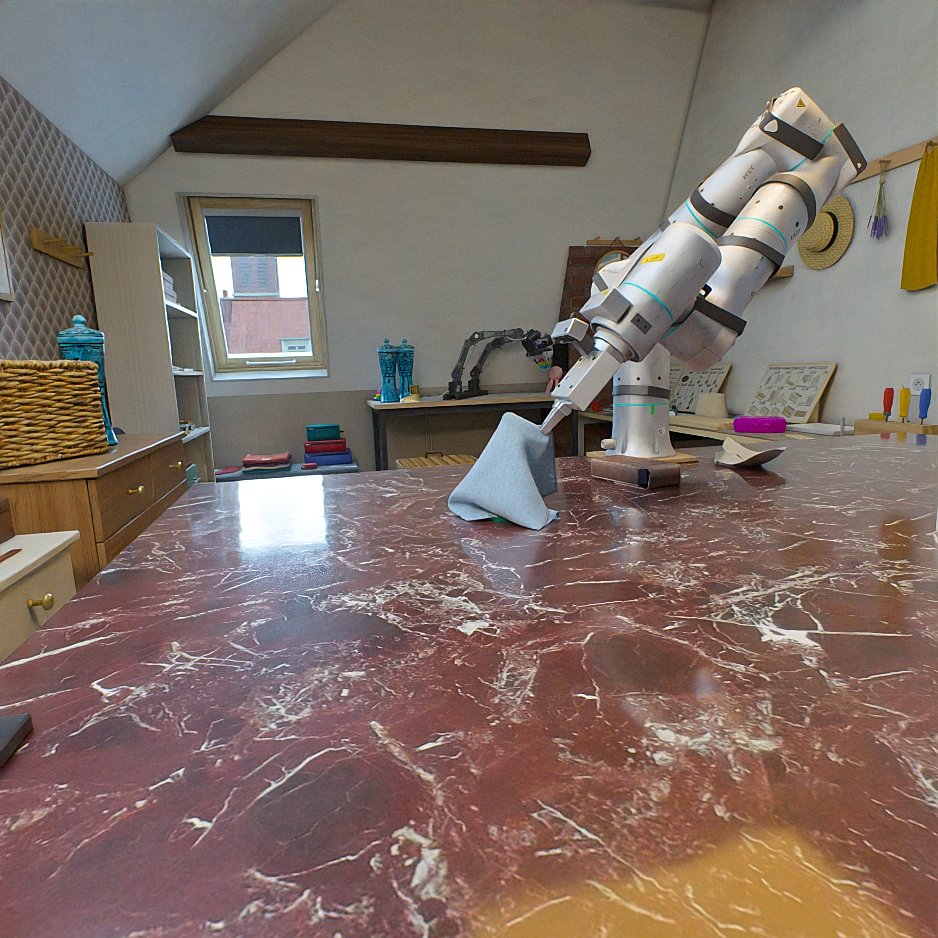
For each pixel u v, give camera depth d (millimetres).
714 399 3343
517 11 3343
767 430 2590
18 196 2186
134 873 283
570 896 262
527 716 397
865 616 529
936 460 1268
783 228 978
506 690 430
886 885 262
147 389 2919
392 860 285
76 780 350
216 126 3297
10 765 366
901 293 2510
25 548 1212
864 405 2722
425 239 3923
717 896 259
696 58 3668
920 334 2443
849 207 2697
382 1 3193
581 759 352
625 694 419
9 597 1074
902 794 315
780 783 326
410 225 3854
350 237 3818
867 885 262
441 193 3787
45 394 1557
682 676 440
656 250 882
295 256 3953
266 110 3351
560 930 246
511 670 458
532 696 421
